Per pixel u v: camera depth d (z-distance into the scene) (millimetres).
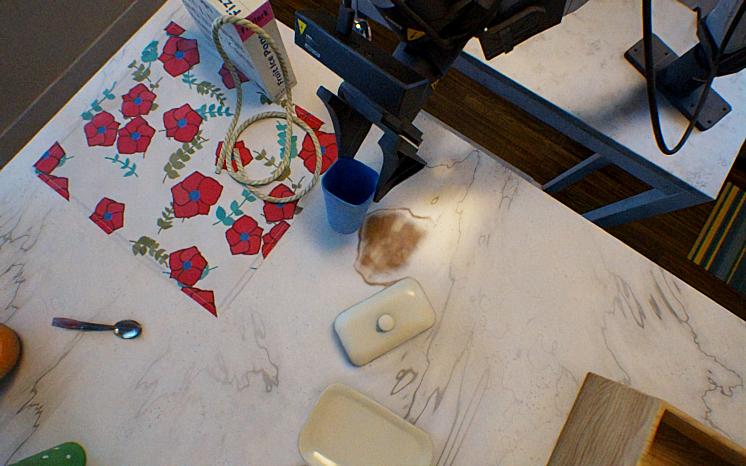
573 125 580
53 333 499
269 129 565
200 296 511
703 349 502
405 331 451
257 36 445
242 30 420
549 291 517
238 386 487
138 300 509
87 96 575
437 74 312
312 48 259
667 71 554
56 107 1493
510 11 262
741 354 501
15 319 502
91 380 487
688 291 519
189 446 471
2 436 471
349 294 514
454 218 539
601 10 601
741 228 1475
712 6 1099
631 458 363
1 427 474
